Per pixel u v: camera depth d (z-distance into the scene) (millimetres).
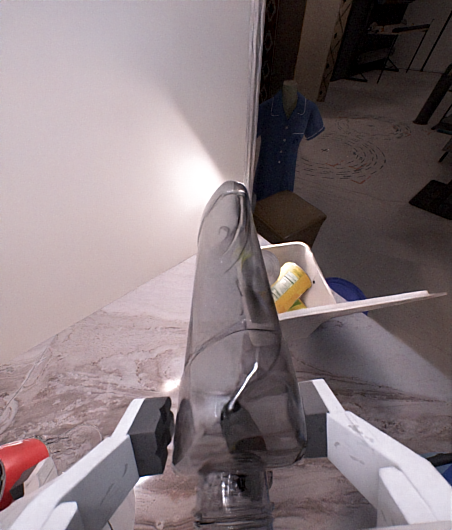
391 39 6271
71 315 499
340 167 2624
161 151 398
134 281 564
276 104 1464
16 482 134
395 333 1284
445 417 389
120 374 446
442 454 203
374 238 1812
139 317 529
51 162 307
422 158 2735
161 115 361
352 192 2266
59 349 482
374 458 54
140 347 481
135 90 318
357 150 2924
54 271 408
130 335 500
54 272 410
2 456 142
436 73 6060
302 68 3516
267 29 2715
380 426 383
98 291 507
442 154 2797
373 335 489
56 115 281
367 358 457
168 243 558
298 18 2653
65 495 50
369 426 59
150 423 69
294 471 348
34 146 285
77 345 487
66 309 480
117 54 282
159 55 311
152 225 490
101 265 468
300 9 2589
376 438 56
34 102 262
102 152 339
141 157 382
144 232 487
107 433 384
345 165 2654
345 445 61
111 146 342
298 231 1367
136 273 551
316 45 3228
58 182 327
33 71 247
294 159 1765
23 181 300
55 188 329
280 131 1543
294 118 1499
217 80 384
